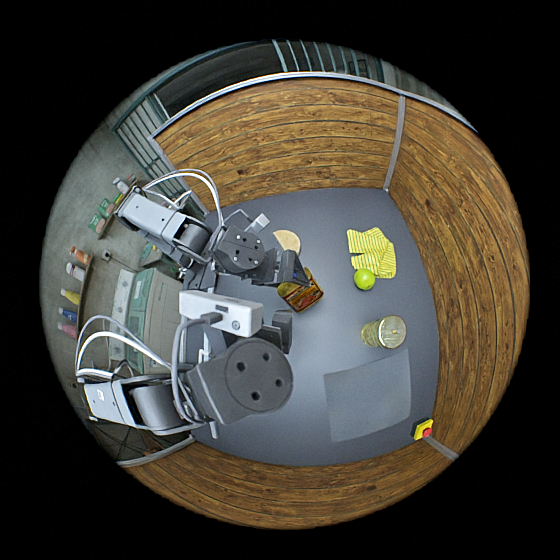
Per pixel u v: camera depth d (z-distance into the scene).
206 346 0.485
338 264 0.514
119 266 0.835
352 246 0.518
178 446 0.248
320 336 0.447
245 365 0.095
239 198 0.708
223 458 0.282
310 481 0.178
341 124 0.327
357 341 0.418
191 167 0.472
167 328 0.940
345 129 0.345
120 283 0.781
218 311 0.123
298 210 0.633
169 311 0.991
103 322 0.564
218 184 0.601
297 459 0.290
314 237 0.569
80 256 0.333
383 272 0.452
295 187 0.661
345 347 0.420
